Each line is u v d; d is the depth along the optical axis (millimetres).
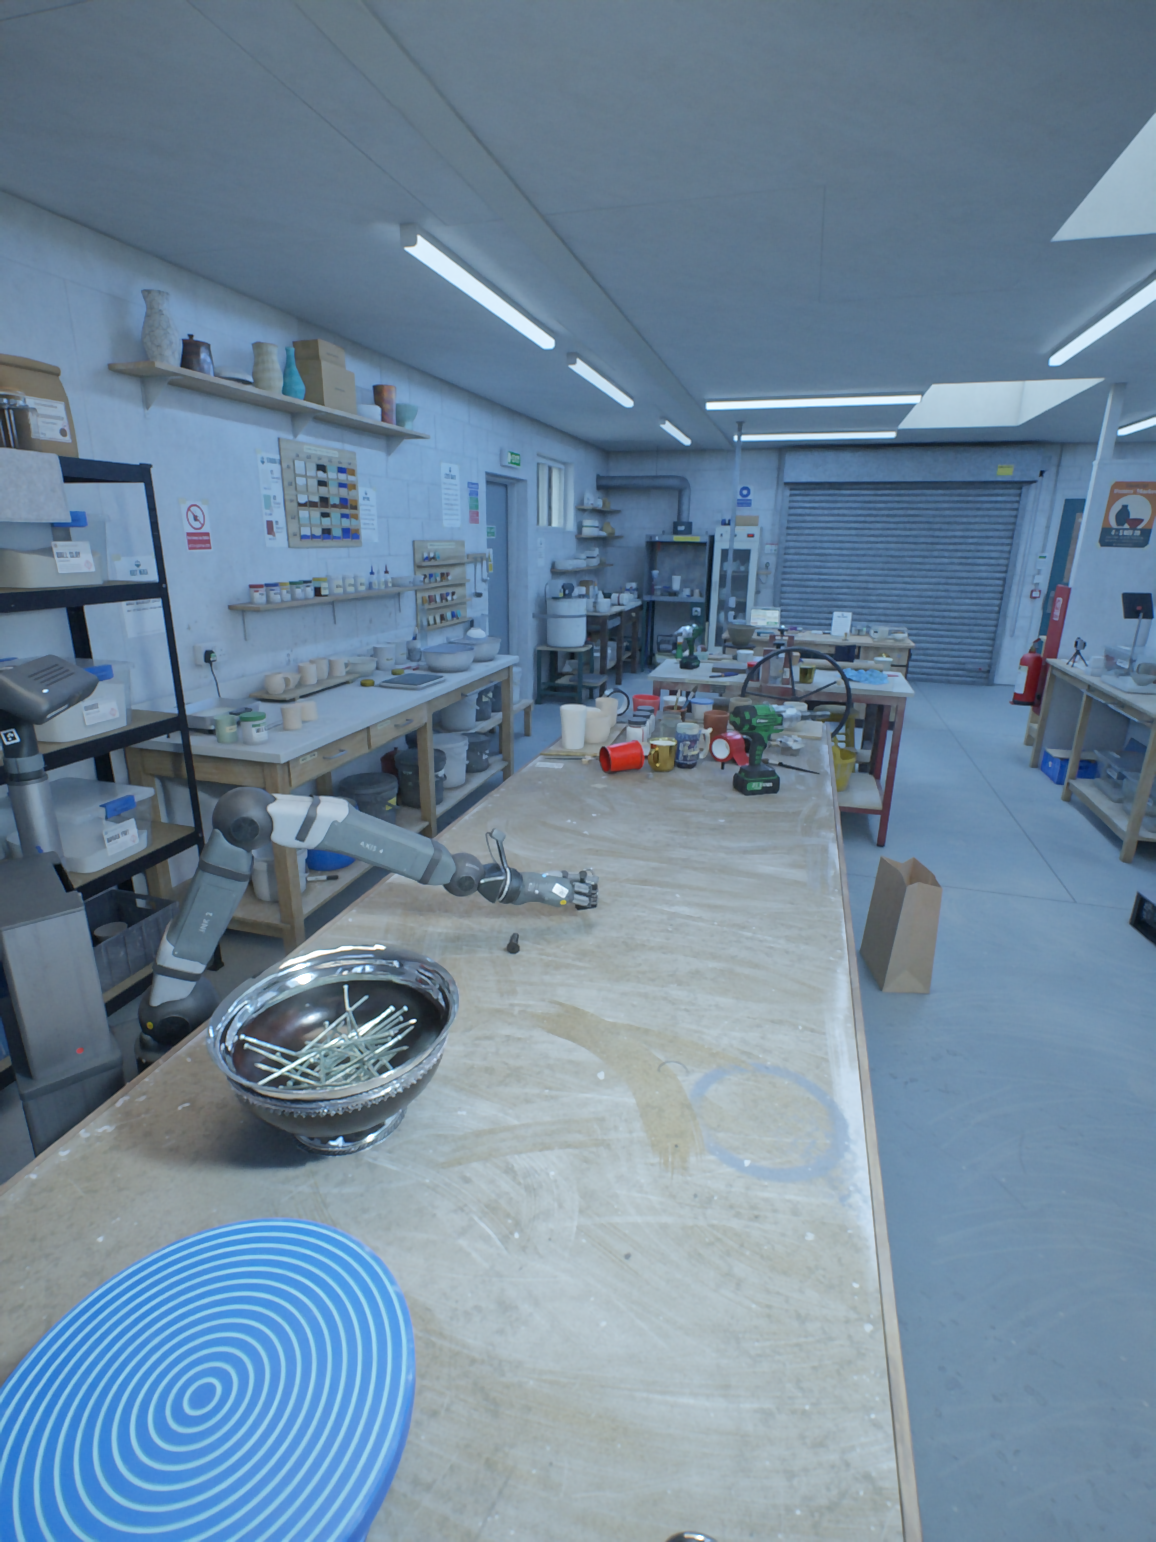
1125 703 4059
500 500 6669
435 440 5051
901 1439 614
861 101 1766
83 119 1887
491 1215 811
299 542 3779
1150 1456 1390
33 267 2405
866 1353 678
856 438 7757
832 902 1516
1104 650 5300
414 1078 844
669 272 2930
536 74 1678
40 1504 483
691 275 2960
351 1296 617
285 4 1465
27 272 2389
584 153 2024
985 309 3349
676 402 5795
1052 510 8089
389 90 1724
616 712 2807
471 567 5787
